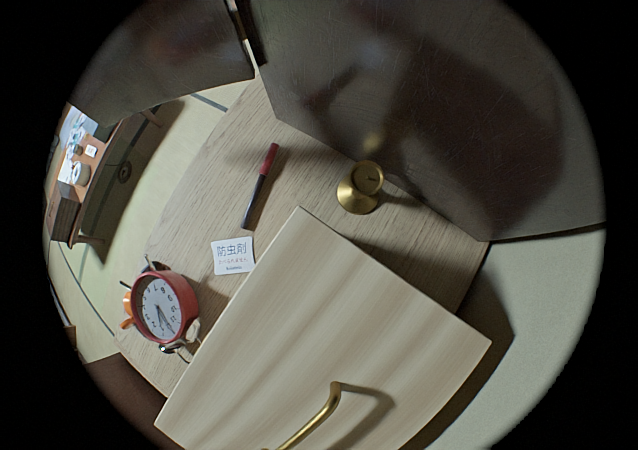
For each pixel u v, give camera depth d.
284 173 0.351
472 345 0.164
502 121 0.128
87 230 1.377
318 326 0.168
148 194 1.406
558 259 0.181
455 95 0.138
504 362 0.183
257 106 0.366
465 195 0.247
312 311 0.170
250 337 0.167
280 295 0.171
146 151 1.446
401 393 0.160
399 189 0.347
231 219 0.343
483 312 0.277
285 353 0.165
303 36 0.162
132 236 1.370
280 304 0.170
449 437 0.167
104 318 1.288
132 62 0.155
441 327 0.167
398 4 0.096
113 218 1.387
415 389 0.160
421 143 0.216
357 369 0.163
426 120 0.182
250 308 0.170
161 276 0.283
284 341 0.167
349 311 0.169
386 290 0.171
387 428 0.155
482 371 0.207
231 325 0.168
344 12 0.121
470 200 0.249
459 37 0.094
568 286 0.147
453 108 0.150
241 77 0.235
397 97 0.177
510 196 0.190
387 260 0.335
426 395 0.159
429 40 0.110
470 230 0.319
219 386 0.161
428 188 0.290
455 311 0.324
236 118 0.364
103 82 0.157
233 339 0.167
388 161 0.291
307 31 0.154
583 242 0.145
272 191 0.348
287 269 0.173
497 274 0.292
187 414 0.155
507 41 0.074
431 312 0.168
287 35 0.168
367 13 0.114
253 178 0.351
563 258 0.173
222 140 0.359
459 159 0.200
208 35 0.163
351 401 0.160
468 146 0.176
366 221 0.342
